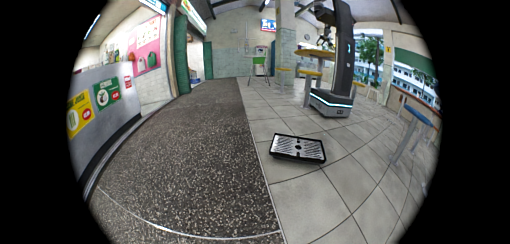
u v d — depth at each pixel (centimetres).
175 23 122.7
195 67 434.0
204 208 29.4
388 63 121.6
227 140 68.7
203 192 35.7
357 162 42.6
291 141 58.2
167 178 37.7
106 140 33.5
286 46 212.3
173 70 165.3
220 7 274.7
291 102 137.9
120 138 55.5
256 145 64.5
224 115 102.9
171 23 110.9
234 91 197.3
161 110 124.8
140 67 123.4
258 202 33.6
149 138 64.4
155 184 32.3
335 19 51.1
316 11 61.5
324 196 31.6
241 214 29.0
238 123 88.7
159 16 87.4
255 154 57.7
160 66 146.5
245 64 478.9
